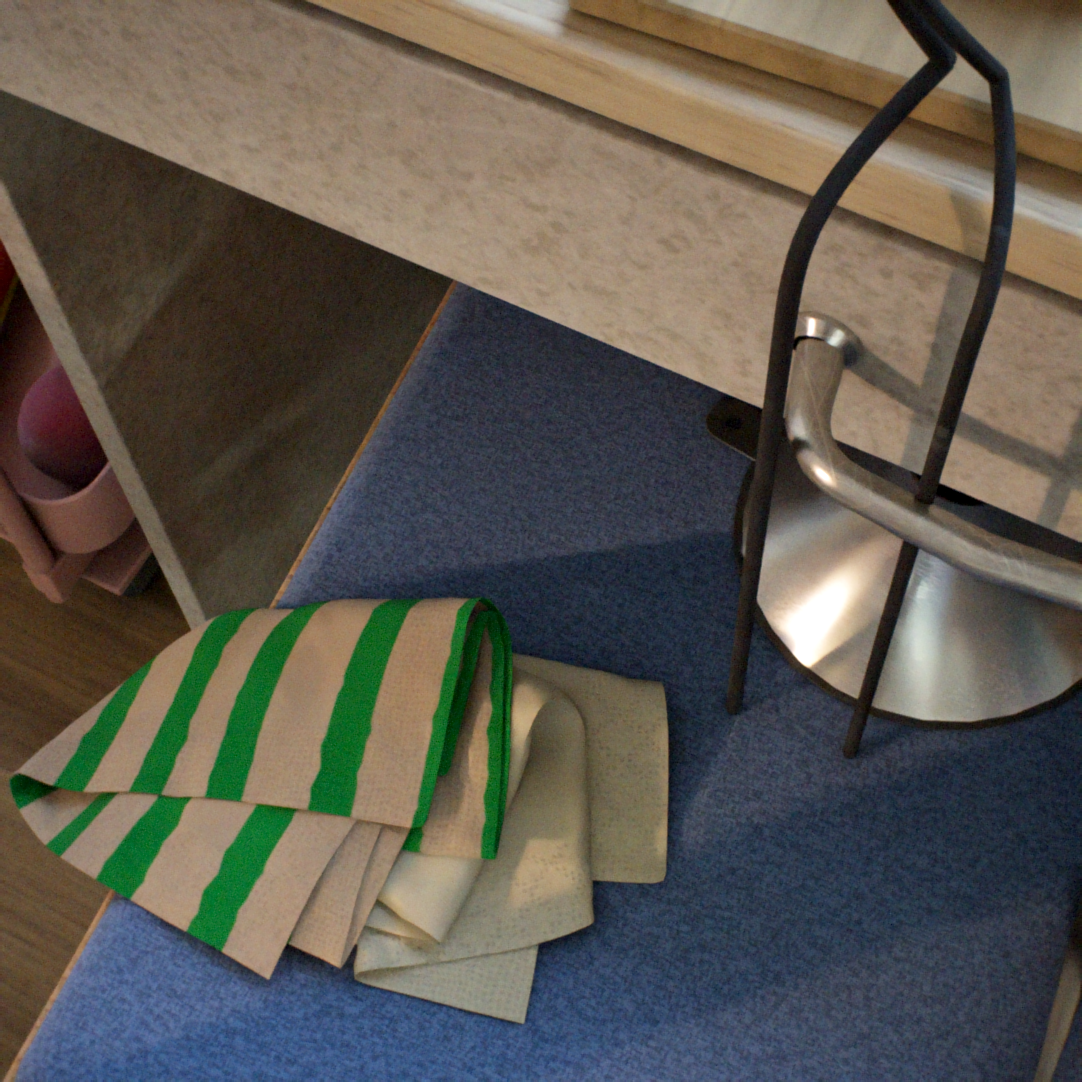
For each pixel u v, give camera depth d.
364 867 0.585
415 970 0.587
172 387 0.894
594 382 0.689
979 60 0.393
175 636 1.177
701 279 0.495
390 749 0.593
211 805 0.603
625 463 0.672
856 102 0.434
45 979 1.078
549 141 0.477
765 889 0.597
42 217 0.736
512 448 0.677
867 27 0.428
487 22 0.453
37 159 0.717
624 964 0.588
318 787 0.593
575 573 0.652
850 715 0.623
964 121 0.422
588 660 0.637
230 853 0.595
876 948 0.587
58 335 0.802
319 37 0.489
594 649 0.638
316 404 1.061
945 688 0.617
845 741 0.619
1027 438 0.482
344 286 1.028
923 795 0.609
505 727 0.592
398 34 0.475
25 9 0.552
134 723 0.647
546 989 0.585
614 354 0.694
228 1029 0.583
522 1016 0.580
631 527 0.660
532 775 0.603
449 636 0.595
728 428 0.675
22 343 1.147
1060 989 0.569
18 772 0.646
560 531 0.660
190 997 0.588
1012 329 0.448
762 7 0.432
